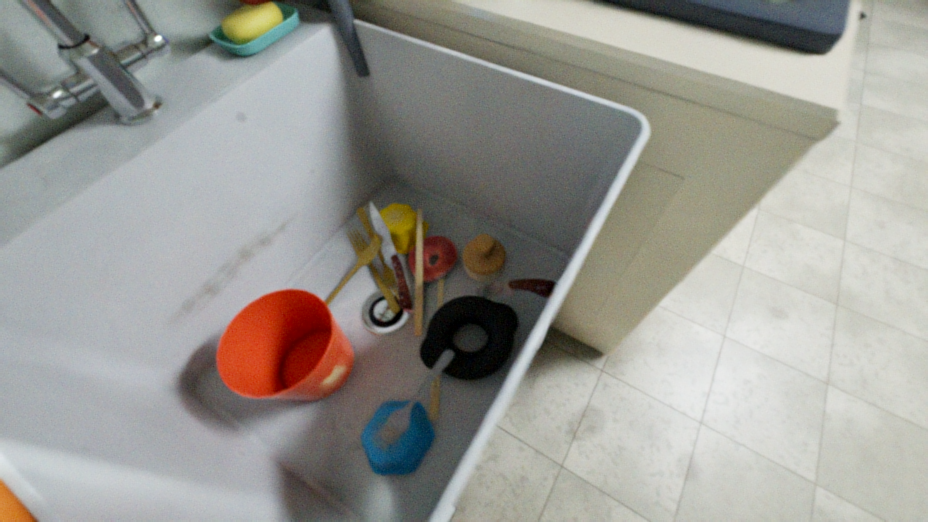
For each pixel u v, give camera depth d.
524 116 0.505
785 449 1.021
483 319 0.595
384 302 0.642
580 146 0.494
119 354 0.468
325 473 0.514
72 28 0.358
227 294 0.567
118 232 0.416
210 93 0.455
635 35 0.442
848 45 0.424
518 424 1.065
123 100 0.408
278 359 0.581
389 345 0.606
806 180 1.517
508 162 0.587
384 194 0.772
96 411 0.370
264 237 0.583
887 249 1.343
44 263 0.373
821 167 1.552
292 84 0.522
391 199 0.765
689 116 0.443
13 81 0.344
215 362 0.594
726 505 0.958
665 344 1.177
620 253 0.712
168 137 0.420
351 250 0.702
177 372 0.546
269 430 0.543
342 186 0.684
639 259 0.698
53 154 0.405
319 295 0.655
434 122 0.606
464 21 0.499
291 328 0.583
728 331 1.195
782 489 0.973
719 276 1.298
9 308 0.364
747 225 1.407
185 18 0.490
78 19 0.408
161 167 0.426
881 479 0.981
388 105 0.634
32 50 0.390
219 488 0.372
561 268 0.675
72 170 0.392
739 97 0.400
